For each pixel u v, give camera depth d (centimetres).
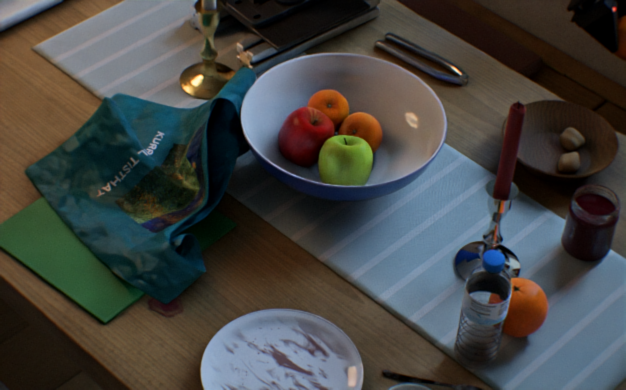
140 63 220.1
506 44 271.1
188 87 215.6
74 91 214.5
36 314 183.4
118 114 197.5
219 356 176.7
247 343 178.9
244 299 185.5
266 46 218.2
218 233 193.4
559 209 201.1
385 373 177.2
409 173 190.6
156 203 196.2
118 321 181.6
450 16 276.8
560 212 200.6
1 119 208.9
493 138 211.6
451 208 199.9
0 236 190.9
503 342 182.2
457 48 227.2
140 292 184.8
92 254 189.3
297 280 188.4
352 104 209.5
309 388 174.5
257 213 197.1
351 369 175.9
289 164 201.3
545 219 199.2
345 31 229.0
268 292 186.6
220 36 226.1
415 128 204.8
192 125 207.4
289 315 181.5
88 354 177.6
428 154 199.1
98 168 198.9
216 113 203.6
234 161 196.1
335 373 176.1
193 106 213.2
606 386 177.7
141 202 196.3
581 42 276.0
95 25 226.5
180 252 189.3
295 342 179.6
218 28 226.4
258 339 179.5
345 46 226.1
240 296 185.8
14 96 212.9
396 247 193.7
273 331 180.4
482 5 290.5
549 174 200.3
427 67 221.2
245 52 218.0
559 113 212.3
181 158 204.0
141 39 224.5
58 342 183.6
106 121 197.6
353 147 194.9
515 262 192.1
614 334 184.2
